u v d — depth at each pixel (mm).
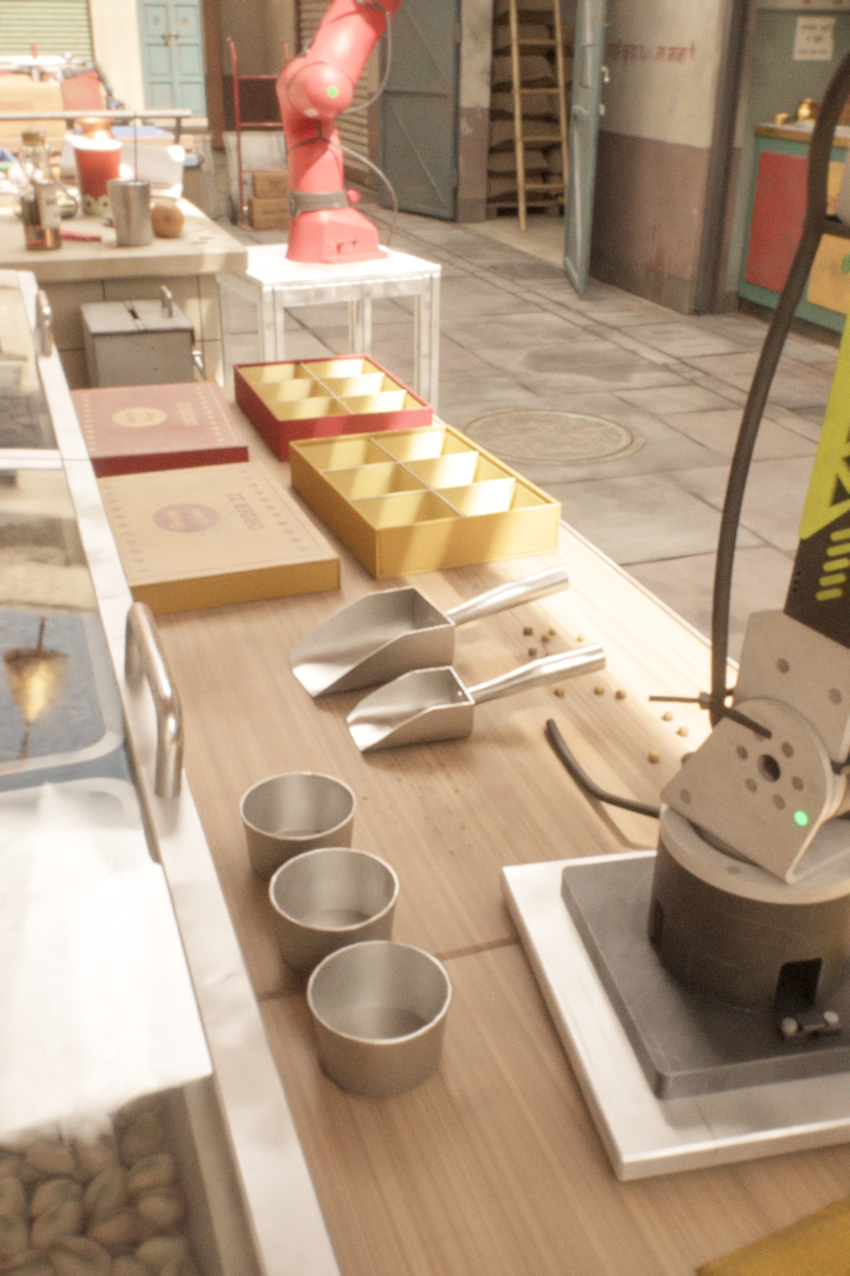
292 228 2546
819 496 433
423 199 8649
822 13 5393
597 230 6539
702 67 5399
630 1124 493
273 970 597
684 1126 493
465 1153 501
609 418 4250
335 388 1446
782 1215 476
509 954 610
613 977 549
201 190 7880
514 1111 521
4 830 477
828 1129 495
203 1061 358
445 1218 474
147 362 1757
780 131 5332
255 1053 341
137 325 1751
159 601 950
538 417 4260
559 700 841
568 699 843
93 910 462
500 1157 500
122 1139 374
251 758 770
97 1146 347
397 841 693
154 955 399
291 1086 532
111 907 454
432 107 8308
